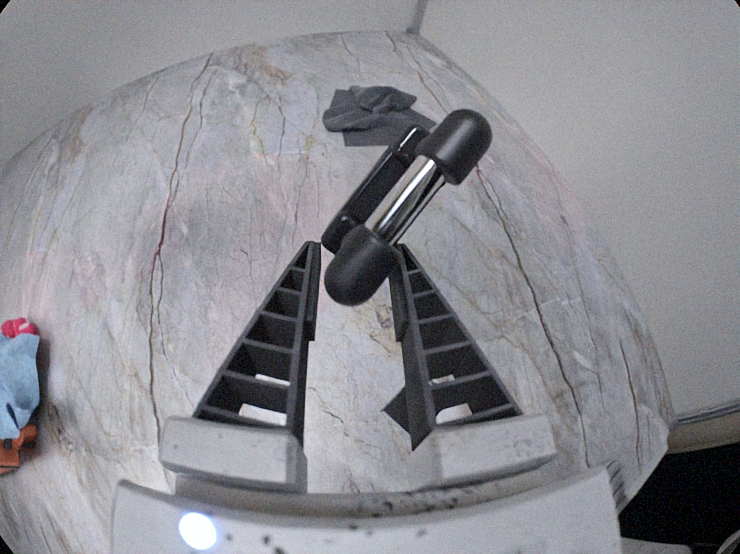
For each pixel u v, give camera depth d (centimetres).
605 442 32.2
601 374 37.0
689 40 14.9
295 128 49.1
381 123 49.7
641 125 32.6
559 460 30.9
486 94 64.6
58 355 26.4
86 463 21.4
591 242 48.1
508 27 48.7
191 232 38.0
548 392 35.0
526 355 37.0
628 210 41.6
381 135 50.5
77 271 32.2
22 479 14.0
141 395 27.8
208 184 41.8
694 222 28.4
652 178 34.5
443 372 8.1
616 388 36.2
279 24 62.7
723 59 10.6
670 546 7.7
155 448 25.5
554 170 55.2
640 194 38.0
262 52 62.1
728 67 10.5
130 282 33.5
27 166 38.8
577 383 36.0
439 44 72.8
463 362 7.7
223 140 46.2
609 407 34.7
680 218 31.1
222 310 34.2
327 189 43.9
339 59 62.7
